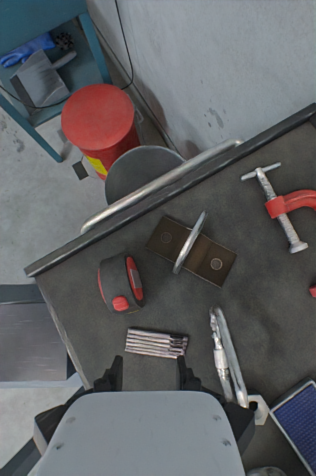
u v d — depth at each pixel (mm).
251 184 343
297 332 304
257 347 303
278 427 286
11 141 1484
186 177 336
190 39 647
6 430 1184
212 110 740
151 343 307
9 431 1182
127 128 983
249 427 156
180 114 998
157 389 301
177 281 324
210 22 540
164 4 672
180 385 201
